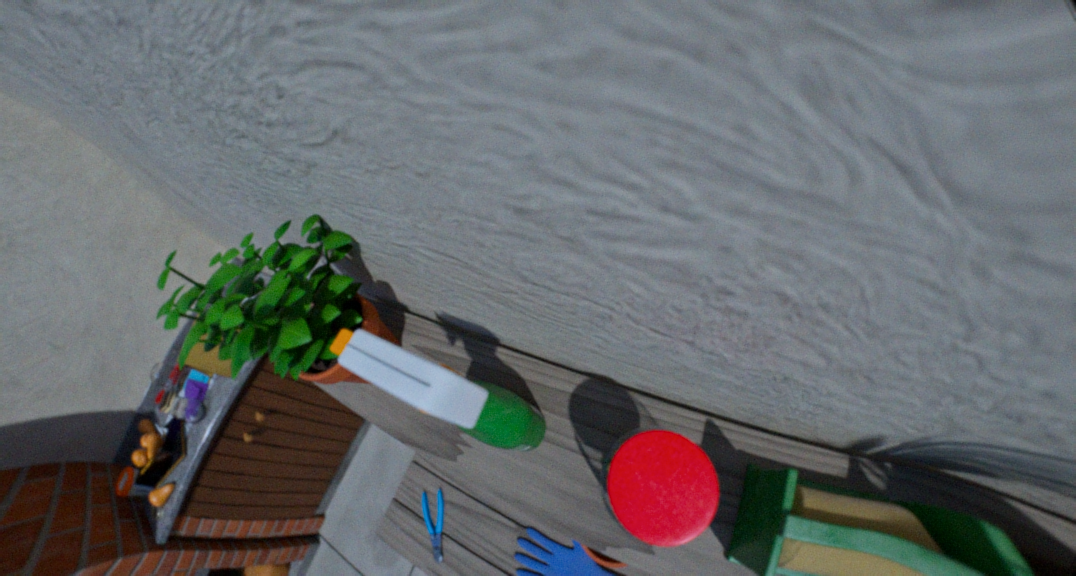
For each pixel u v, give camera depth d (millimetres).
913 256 73
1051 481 134
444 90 103
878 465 213
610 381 368
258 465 1115
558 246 161
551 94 90
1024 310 61
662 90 75
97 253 792
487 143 118
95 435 811
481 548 625
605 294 185
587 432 317
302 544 1302
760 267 113
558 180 120
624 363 286
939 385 108
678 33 62
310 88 126
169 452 806
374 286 453
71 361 739
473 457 332
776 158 76
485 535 638
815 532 150
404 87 108
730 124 75
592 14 66
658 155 93
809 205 82
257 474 1112
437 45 88
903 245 73
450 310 382
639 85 77
